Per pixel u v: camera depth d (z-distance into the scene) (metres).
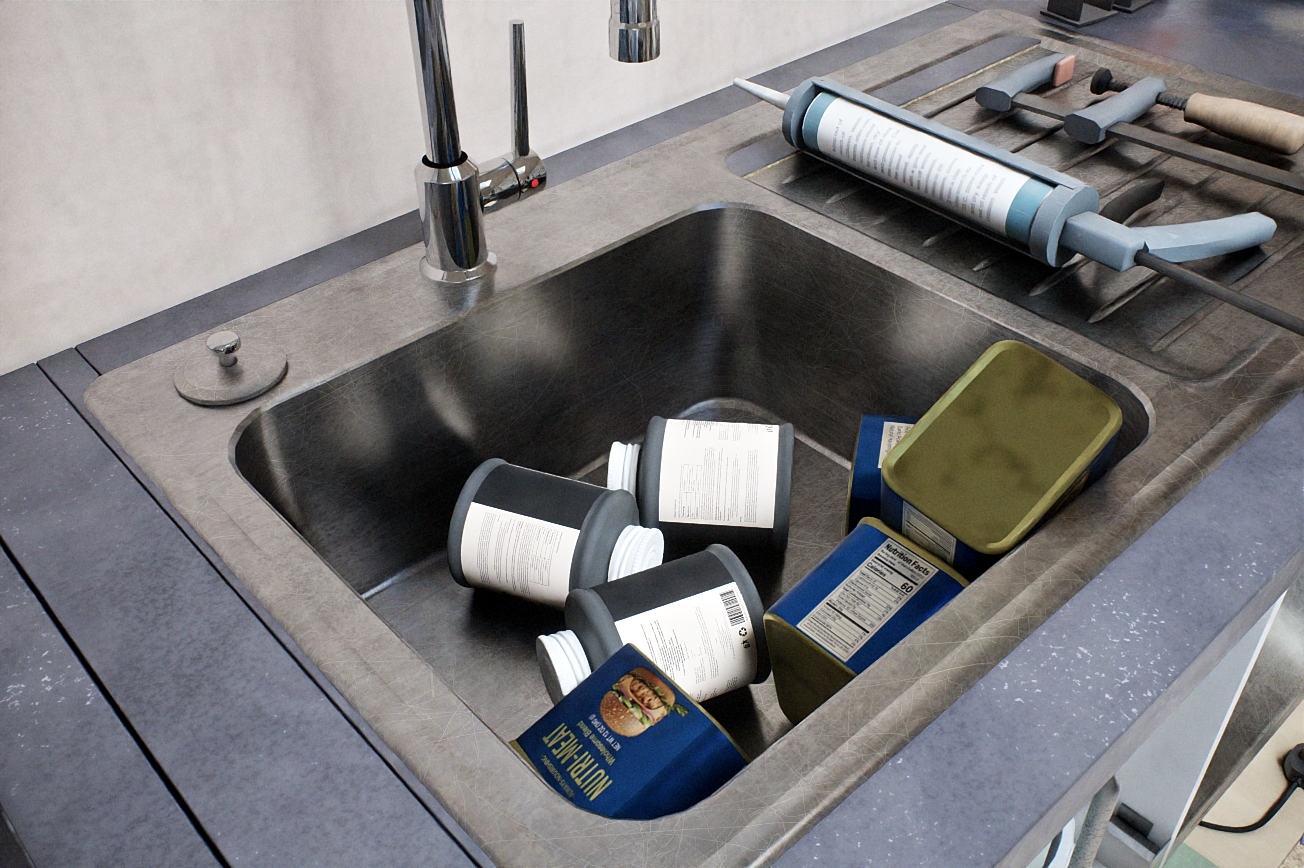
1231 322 0.777
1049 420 0.646
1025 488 0.629
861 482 0.740
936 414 0.659
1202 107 0.983
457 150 0.775
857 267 0.848
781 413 0.969
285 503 0.750
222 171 0.791
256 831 0.492
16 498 0.657
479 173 0.802
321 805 0.501
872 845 0.482
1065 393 0.652
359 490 0.791
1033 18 1.189
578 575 0.753
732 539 0.826
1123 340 0.763
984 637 0.562
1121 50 1.123
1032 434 0.644
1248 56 1.116
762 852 0.476
